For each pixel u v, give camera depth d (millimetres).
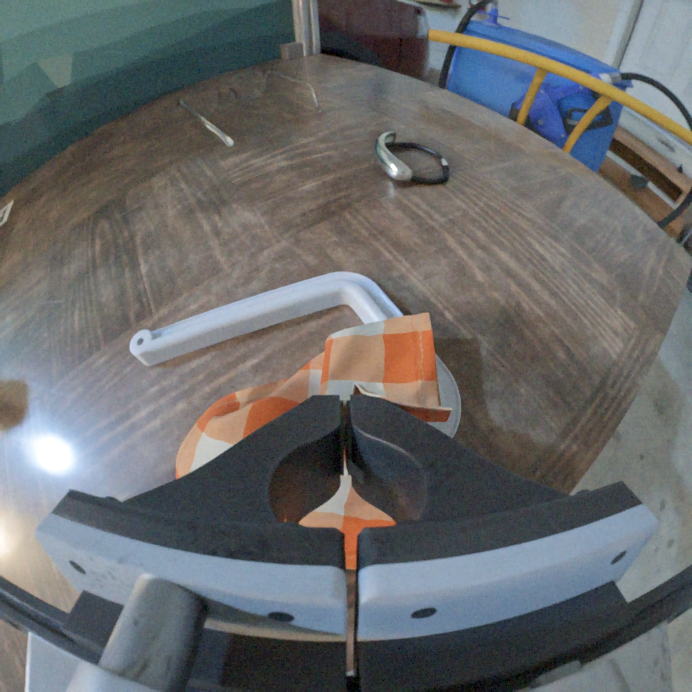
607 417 141
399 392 132
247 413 127
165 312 181
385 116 306
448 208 219
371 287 173
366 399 97
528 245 202
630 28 754
